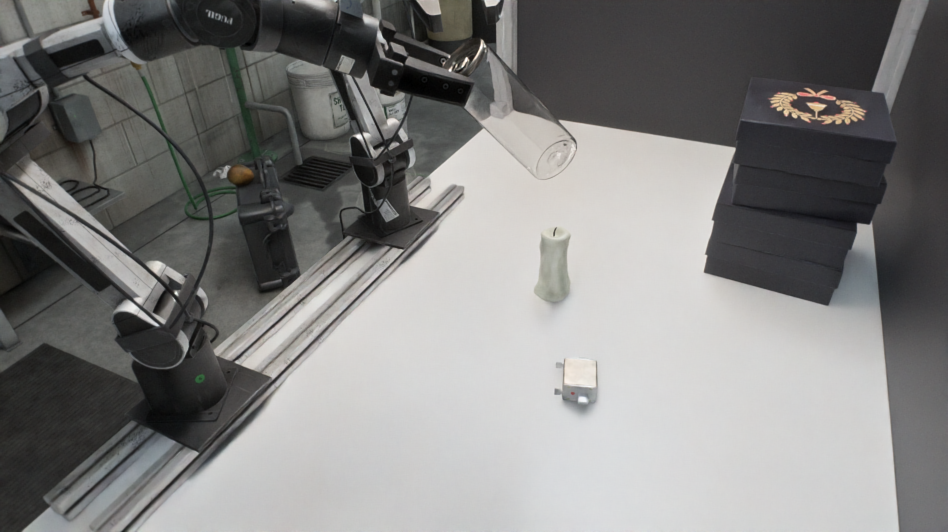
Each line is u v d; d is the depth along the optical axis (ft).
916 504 2.009
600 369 2.782
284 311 3.055
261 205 6.584
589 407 2.600
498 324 3.054
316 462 2.398
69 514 2.181
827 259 2.991
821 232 2.927
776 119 2.813
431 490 2.285
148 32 1.635
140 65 7.564
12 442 5.369
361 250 3.572
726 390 2.658
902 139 3.471
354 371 2.806
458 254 3.569
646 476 2.313
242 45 1.784
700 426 2.501
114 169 8.216
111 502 2.260
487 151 4.713
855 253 3.487
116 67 7.921
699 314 3.080
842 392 2.629
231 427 2.505
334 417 2.584
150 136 8.621
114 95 1.855
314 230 8.257
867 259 3.436
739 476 2.300
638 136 4.885
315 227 8.320
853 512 2.160
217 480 2.335
